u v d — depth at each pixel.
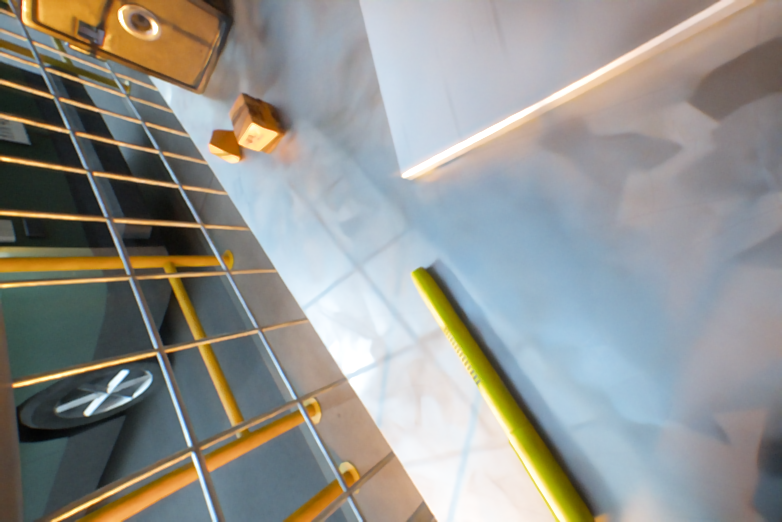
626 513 0.122
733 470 0.106
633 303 0.118
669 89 0.111
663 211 0.112
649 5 0.106
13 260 1.291
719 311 0.106
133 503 0.964
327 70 0.211
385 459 0.208
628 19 0.109
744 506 0.105
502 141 0.144
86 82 0.356
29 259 1.321
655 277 0.114
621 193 0.119
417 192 0.172
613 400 0.123
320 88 0.215
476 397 0.155
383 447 1.261
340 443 1.407
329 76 0.210
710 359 0.107
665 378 0.114
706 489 0.110
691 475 0.111
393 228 0.182
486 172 0.149
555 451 0.135
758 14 0.100
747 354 0.103
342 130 0.204
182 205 2.331
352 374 0.205
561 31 0.121
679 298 0.111
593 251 0.125
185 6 0.256
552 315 0.134
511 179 0.142
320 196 0.218
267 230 0.257
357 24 0.194
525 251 0.140
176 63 0.285
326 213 0.215
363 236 0.196
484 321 0.152
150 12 0.250
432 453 0.171
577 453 0.130
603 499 0.126
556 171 0.132
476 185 0.152
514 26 0.131
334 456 1.433
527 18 0.128
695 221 0.108
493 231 0.148
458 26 0.145
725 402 0.106
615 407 0.122
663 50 0.112
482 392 0.142
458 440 0.162
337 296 0.211
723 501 0.108
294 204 0.235
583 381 0.128
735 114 0.103
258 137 0.233
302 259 0.232
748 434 0.104
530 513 0.142
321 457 1.486
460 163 0.157
